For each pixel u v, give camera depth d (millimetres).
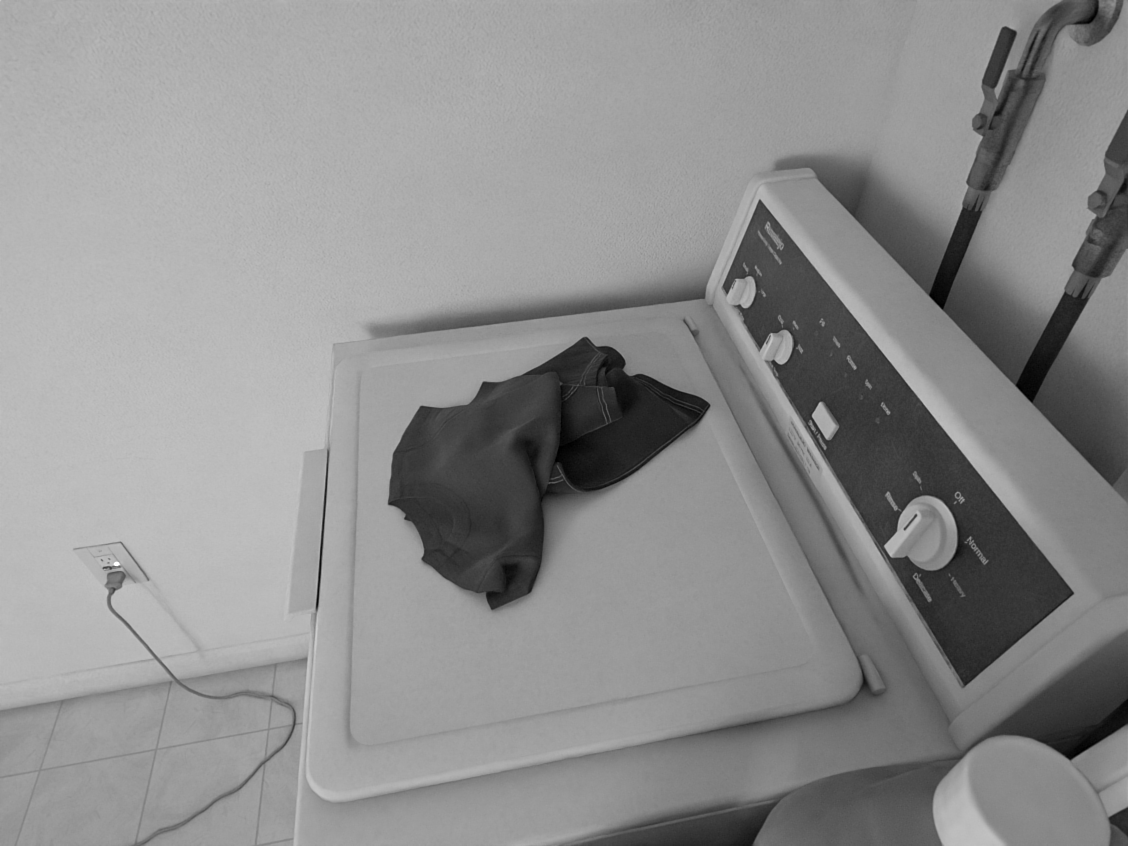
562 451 829
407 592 704
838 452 770
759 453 856
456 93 881
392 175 937
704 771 599
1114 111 662
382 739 603
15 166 848
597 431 833
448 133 913
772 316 903
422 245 1013
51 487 1192
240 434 1187
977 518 597
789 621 675
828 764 601
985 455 596
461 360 959
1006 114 712
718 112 957
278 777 1473
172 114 841
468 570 715
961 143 861
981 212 789
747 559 726
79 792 1458
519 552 706
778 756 606
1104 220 618
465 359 960
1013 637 560
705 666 644
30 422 1097
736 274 993
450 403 899
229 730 1543
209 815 1423
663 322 1010
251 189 916
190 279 985
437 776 583
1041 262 768
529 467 774
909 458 672
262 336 1067
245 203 927
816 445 807
